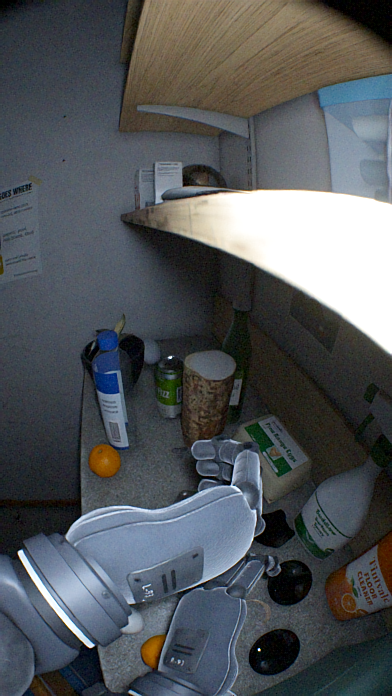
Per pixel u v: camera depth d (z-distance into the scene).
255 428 0.434
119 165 0.530
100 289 0.726
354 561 0.189
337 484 0.246
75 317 0.753
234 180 0.526
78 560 0.079
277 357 0.512
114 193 0.577
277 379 0.523
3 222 0.524
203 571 0.107
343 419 0.329
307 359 0.428
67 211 0.572
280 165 0.338
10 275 0.620
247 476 0.136
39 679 0.197
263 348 0.566
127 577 0.086
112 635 0.062
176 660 0.094
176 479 0.438
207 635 0.107
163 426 0.546
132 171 0.549
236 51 0.105
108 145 0.484
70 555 0.081
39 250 0.610
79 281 0.696
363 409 0.290
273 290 0.503
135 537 0.094
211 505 0.113
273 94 0.199
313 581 0.242
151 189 0.506
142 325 0.821
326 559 0.267
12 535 1.041
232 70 0.155
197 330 0.873
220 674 0.074
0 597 0.053
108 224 0.625
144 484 0.430
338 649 0.116
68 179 0.517
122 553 0.089
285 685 0.096
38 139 0.409
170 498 0.406
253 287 0.586
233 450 0.176
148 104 0.301
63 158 0.473
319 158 0.237
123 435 0.458
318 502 0.270
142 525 0.099
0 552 0.929
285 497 0.385
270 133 0.315
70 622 0.057
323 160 0.232
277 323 0.513
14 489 1.131
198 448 0.193
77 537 0.091
